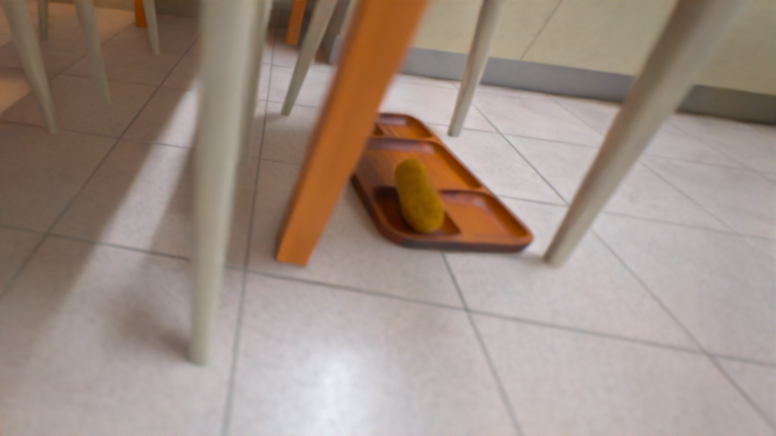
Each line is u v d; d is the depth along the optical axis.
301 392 0.373
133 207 0.582
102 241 0.520
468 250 0.544
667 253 0.577
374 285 0.488
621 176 0.421
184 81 1.014
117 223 0.551
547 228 0.607
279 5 1.522
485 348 0.424
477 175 0.724
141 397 0.359
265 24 0.481
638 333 0.453
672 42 0.329
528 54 1.029
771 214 0.687
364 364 0.400
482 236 0.570
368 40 0.280
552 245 0.526
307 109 0.919
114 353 0.393
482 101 1.045
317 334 0.426
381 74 0.297
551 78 1.115
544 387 0.391
